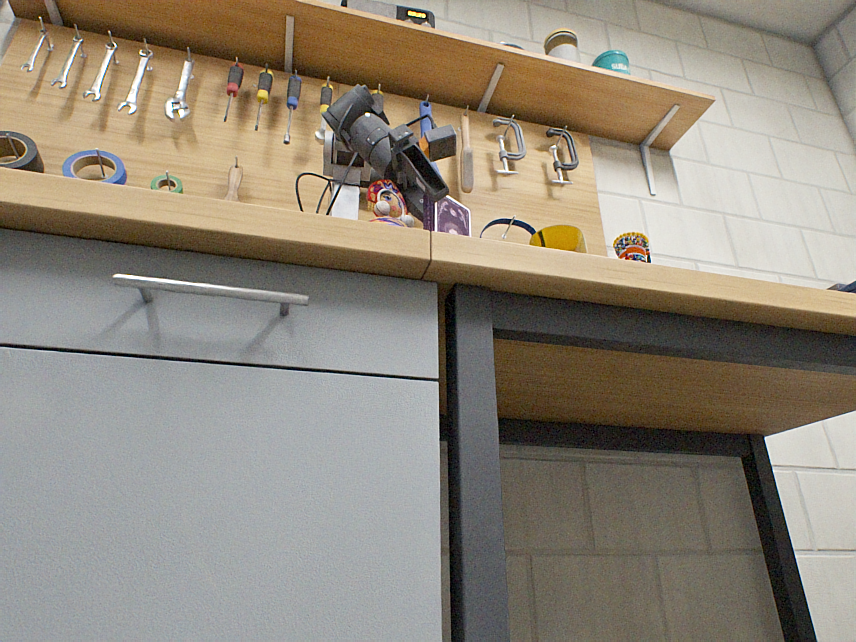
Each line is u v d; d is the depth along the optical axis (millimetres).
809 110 2133
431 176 727
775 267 1715
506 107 1632
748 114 2014
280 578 467
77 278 524
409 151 721
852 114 2138
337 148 1024
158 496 468
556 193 1541
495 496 544
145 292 516
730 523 1308
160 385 505
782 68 2206
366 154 775
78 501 451
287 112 1407
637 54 1984
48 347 494
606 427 1227
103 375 495
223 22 1374
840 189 1974
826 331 771
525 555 1150
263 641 446
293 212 570
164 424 492
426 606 489
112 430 479
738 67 2124
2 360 479
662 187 1728
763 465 1288
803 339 754
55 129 1217
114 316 519
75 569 432
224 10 1345
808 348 749
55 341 496
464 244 611
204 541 464
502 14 1871
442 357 849
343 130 797
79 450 466
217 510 476
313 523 492
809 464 1440
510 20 1870
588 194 1573
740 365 893
